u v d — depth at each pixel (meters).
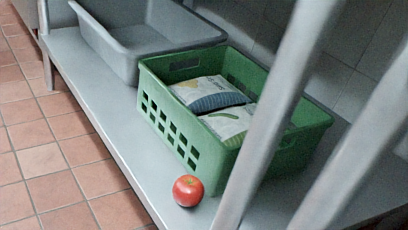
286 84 0.386
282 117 0.414
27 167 1.229
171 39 1.377
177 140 0.880
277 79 0.390
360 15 0.992
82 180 1.193
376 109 0.301
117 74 1.186
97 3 1.367
